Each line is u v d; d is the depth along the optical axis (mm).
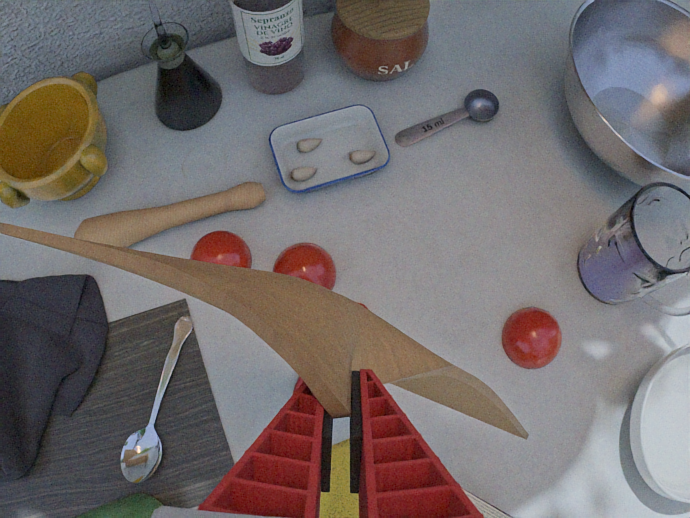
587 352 577
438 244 608
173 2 609
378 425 119
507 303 591
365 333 169
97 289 578
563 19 710
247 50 579
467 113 638
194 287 141
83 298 572
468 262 603
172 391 552
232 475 94
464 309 588
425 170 633
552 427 553
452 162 637
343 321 149
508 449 546
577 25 582
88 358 543
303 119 619
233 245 575
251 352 569
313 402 127
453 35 691
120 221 565
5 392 516
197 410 547
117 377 553
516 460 543
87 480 520
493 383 566
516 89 670
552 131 655
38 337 546
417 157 637
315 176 621
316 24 690
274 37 551
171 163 627
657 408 553
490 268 602
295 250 574
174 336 563
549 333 553
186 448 536
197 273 145
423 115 654
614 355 577
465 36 692
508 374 569
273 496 91
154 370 557
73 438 532
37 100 563
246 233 605
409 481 102
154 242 599
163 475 526
